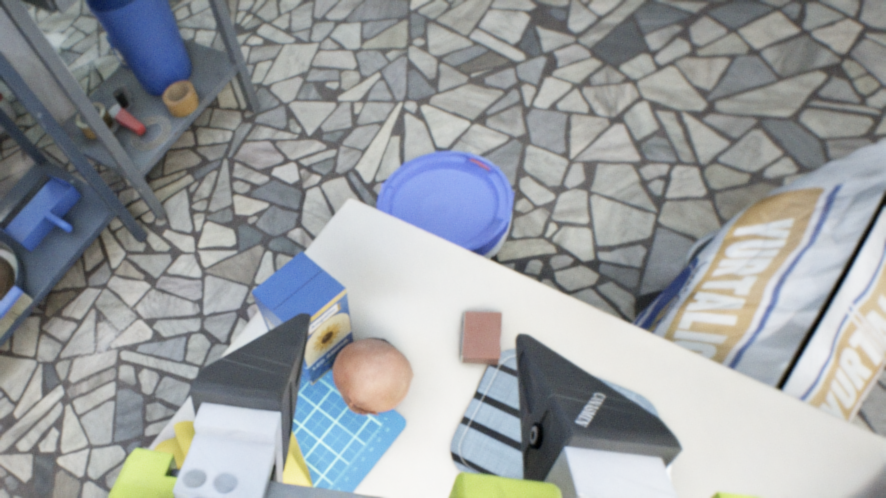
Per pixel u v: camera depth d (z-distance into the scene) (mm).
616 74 1474
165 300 1590
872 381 613
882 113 1235
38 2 1160
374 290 562
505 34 1638
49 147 2029
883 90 1254
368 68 1737
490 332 493
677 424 438
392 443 495
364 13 1846
